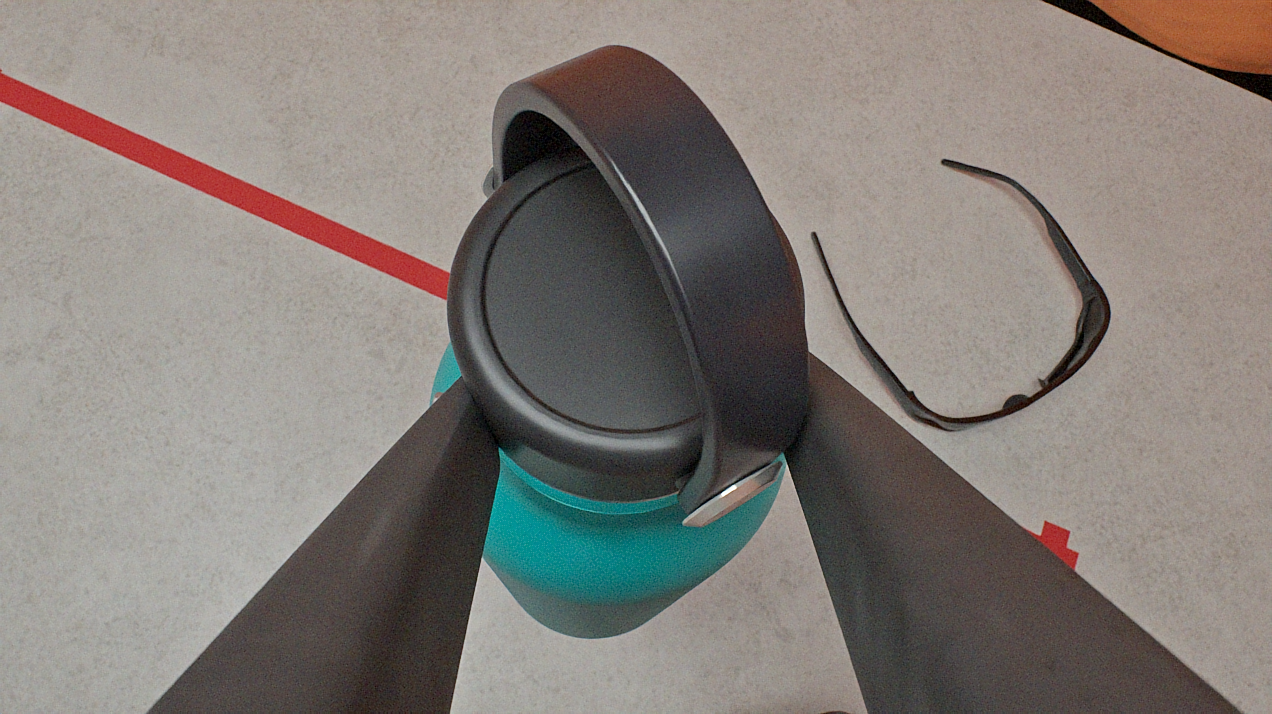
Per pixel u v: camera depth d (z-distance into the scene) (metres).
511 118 0.118
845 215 0.555
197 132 0.522
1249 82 0.750
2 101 0.514
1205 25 0.591
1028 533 0.083
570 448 0.118
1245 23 0.579
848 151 0.568
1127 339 0.553
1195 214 0.585
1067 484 0.522
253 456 0.475
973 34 0.605
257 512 0.467
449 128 0.541
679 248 0.093
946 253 0.556
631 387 0.122
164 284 0.495
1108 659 0.066
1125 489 0.526
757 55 0.581
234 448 0.475
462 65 0.554
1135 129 0.598
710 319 0.095
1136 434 0.536
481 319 0.122
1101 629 0.069
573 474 0.124
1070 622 0.070
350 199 0.522
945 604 0.074
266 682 0.072
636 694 0.463
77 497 0.459
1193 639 0.505
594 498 0.137
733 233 0.095
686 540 0.167
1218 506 0.529
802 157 0.563
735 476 0.116
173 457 0.470
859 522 0.090
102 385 0.476
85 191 0.505
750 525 0.175
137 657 0.442
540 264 0.127
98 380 0.477
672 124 0.096
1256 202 0.593
